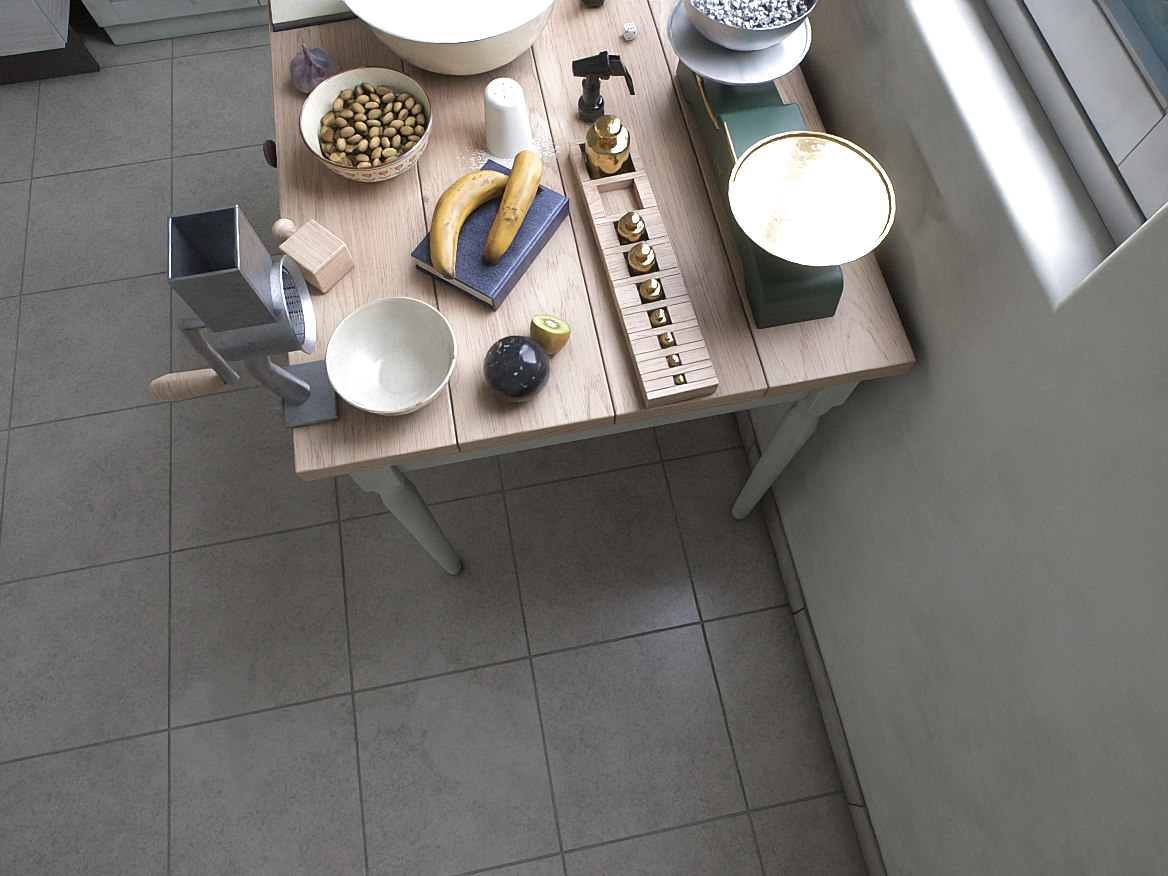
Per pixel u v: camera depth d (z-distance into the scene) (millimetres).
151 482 1562
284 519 1534
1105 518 612
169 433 1602
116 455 1584
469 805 1344
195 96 1940
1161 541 560
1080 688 680
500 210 812
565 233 887
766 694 1412
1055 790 744
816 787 1355
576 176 909
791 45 850
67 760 1370
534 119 949
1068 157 677
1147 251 527
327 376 810
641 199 875
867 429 1013
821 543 1261
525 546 1514
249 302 594
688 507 1544
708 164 924
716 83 896
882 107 832
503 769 1365
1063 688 703
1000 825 858
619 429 966
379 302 787
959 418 793
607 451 1588
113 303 1717
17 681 1419
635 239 851
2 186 1836
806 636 1402
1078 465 631
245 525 1529
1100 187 646
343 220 893
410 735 1386
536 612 1467
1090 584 643
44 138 1890
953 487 828
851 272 868
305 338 685
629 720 1395
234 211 576
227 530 1525
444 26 854
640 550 1511
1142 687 605
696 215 896
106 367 1658
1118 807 658
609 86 969
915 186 796
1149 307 534
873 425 993
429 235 852
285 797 1348
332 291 858
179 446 1591
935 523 880
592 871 1307
